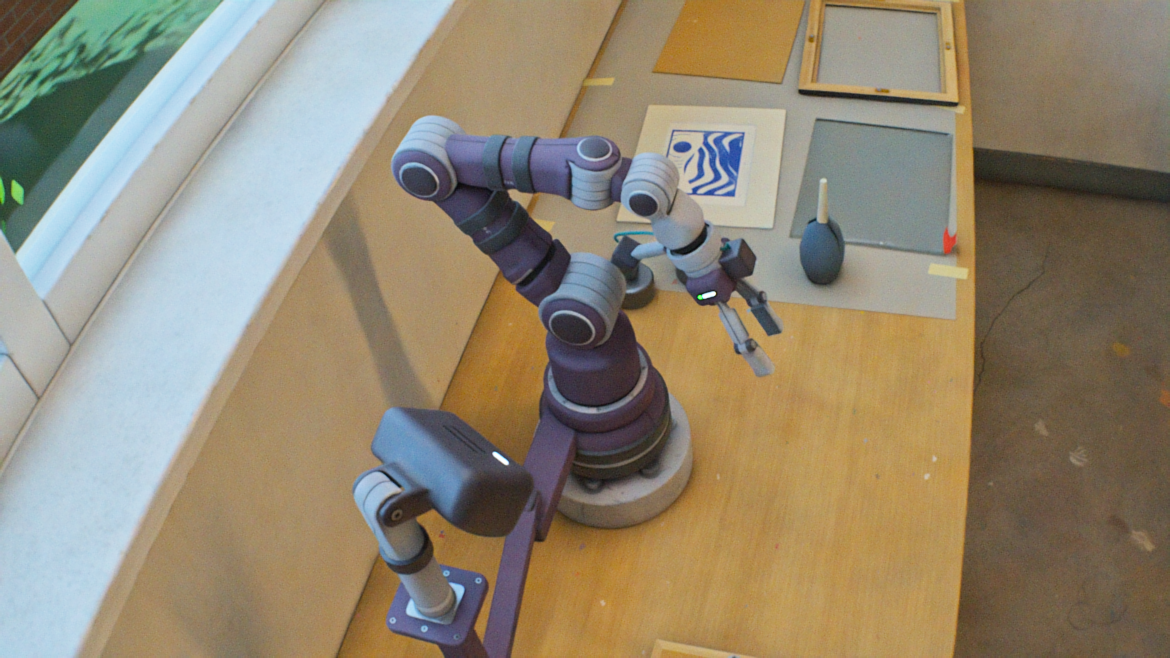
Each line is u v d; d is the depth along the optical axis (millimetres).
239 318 791
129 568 653
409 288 1127
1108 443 2064
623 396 1009
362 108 965
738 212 1383
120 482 691
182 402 737
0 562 650
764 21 1701
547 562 1066
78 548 654
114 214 837
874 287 1262
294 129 960
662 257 1348
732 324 885
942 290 1243
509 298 1336
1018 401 2184
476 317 1322
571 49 1577
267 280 816
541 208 1446
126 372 768
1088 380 2188
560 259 934
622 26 1747
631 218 1402
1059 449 2079
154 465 698
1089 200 2582
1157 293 2326
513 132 1380
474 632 752
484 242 906
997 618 1843
